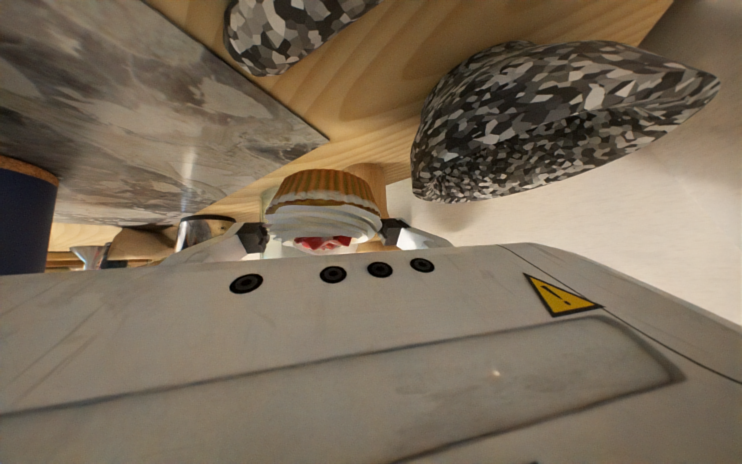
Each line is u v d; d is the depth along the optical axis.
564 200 0.180
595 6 0.085
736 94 0.105
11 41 0.074
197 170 0.174
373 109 0.129
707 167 0.128
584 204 0.172
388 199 0.280
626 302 0.052
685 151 0.136
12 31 0.071
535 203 0.190
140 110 0.109
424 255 0.068
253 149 0.154
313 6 0.060
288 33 0.067
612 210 0.162
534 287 0.056
